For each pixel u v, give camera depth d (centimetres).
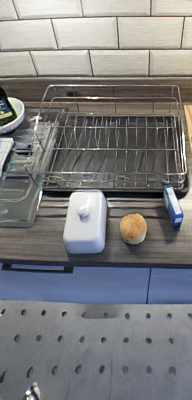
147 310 57.6
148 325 55.6
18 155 80.2
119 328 55.3
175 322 55.8
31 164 77.2
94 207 59.5
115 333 54.7
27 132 87.2
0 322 56.3
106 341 53.7
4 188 72.0
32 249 59.5
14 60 84.4
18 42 79.4
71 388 49.3
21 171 75.9
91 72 87.9
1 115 83.8
